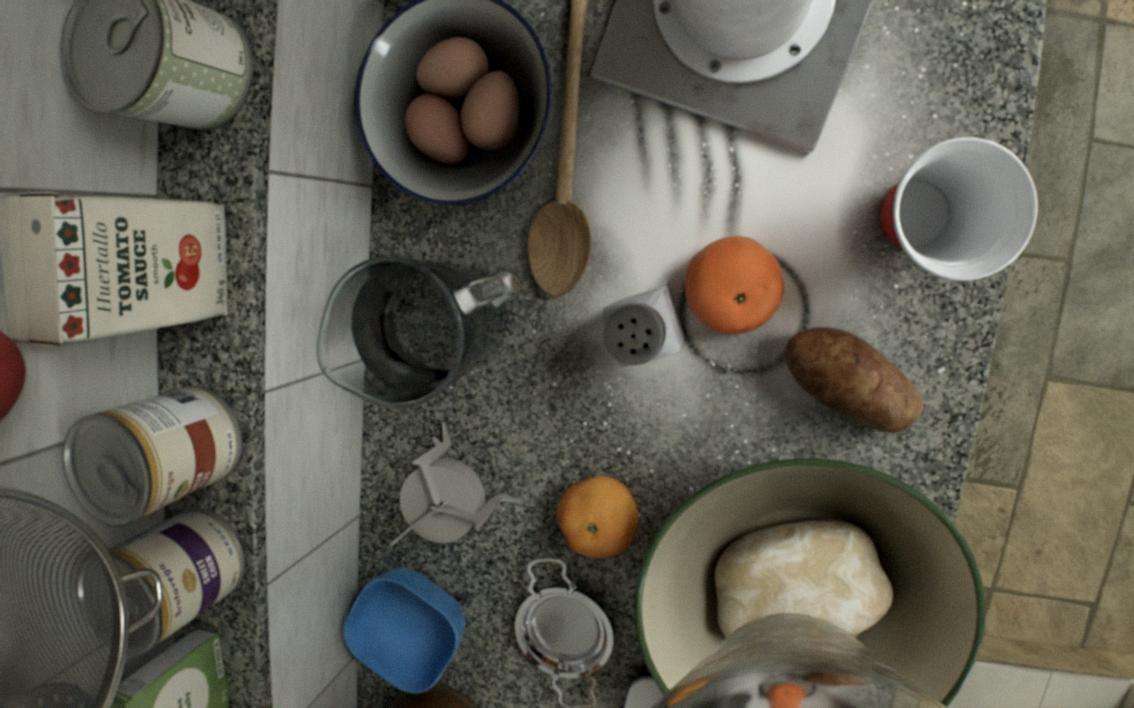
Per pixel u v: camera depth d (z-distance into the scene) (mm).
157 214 357
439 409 576
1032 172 1195
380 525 611
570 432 551
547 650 587
